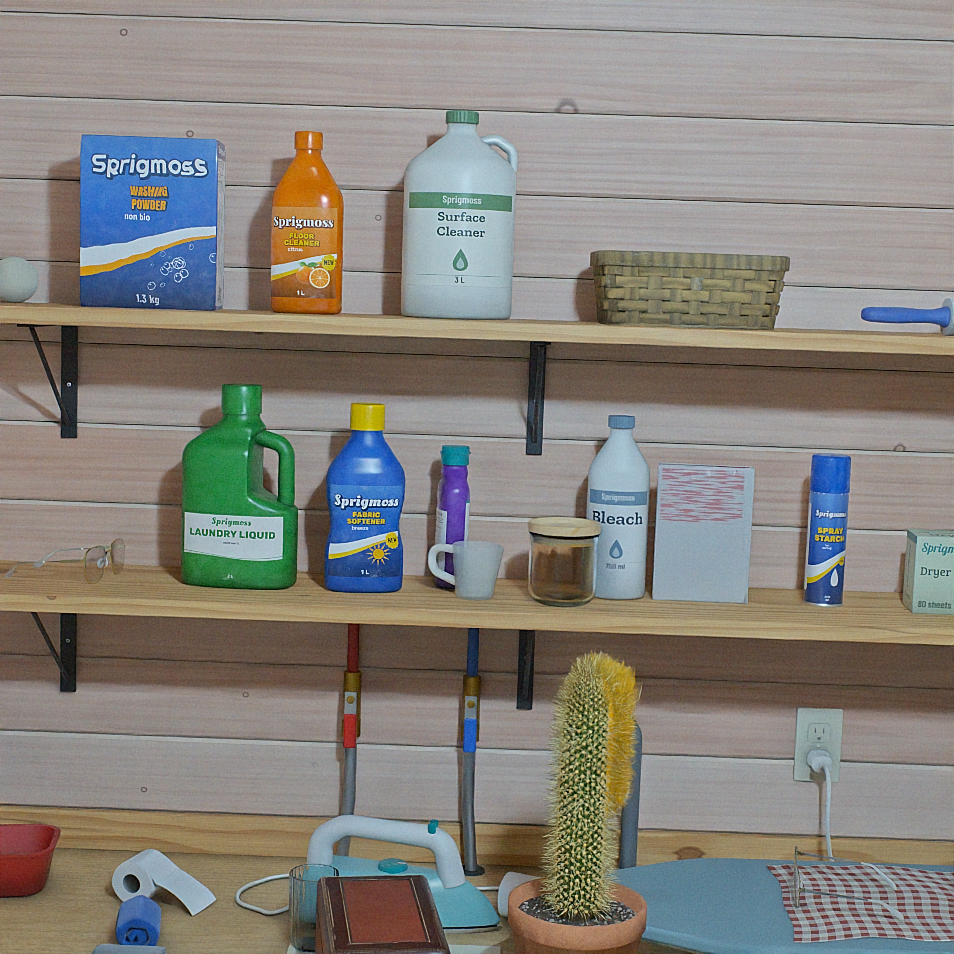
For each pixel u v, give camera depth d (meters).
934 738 2.474
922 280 2.392
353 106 2.392
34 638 2.482
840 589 2.311
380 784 2.499
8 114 2.389
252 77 2.376
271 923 2.239
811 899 2.164
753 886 2.207
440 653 2.473
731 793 2.490
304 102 2.382
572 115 2.376
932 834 2.491
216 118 2.384
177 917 2.249
